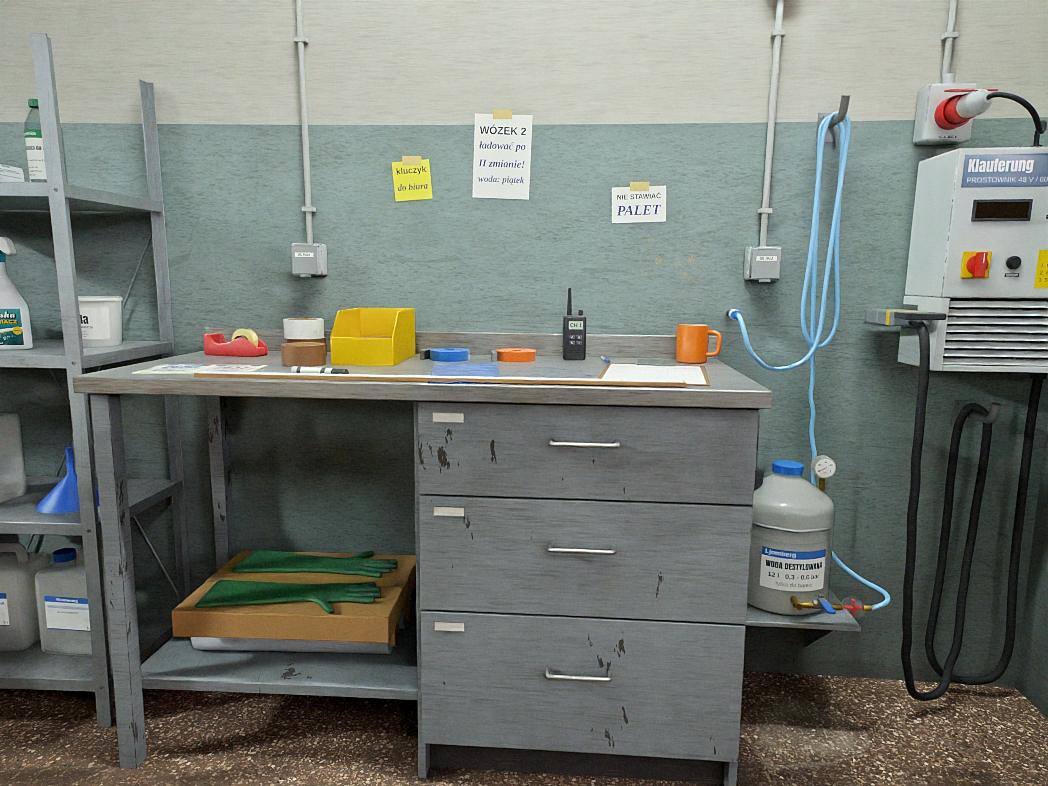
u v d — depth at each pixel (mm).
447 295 1945
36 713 1846
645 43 1806
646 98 1826
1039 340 1665
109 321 1856
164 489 1987
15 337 1736
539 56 1829
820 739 1763
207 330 1984
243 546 2109
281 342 1974
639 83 1822
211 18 1873
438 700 1554
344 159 1906
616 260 1897
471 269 1929
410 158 1891
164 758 1675
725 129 1825
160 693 1928
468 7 1822
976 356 1681
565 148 1860
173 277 1992
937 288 1680
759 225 1857
